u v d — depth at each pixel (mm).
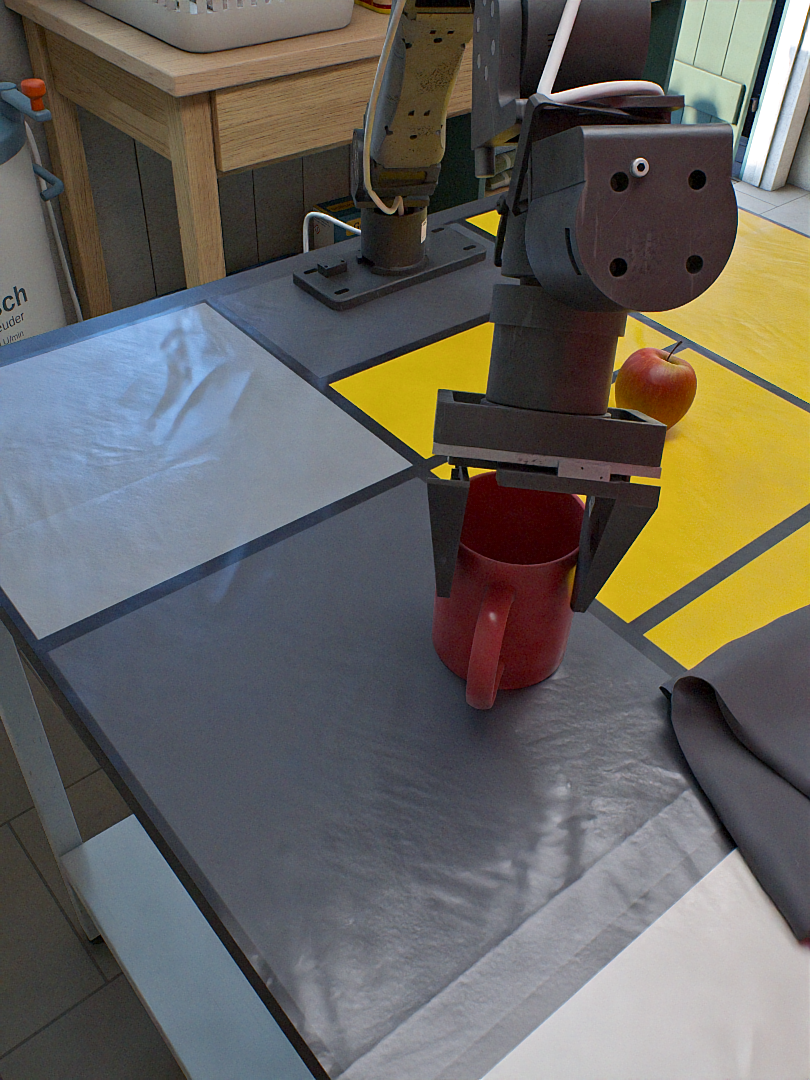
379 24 1388
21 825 1405
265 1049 979
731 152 339
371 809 499
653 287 347
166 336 833
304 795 503
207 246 1376
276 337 839
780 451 745
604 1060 413
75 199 1653
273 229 2027
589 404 428
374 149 795
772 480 718
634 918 461
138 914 1078
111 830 1153
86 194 1661
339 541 649
